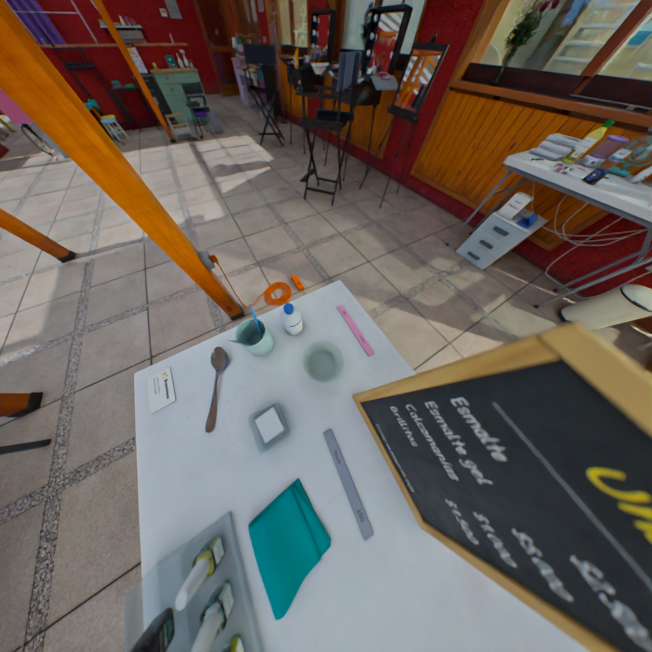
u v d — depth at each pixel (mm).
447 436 186
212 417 340
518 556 150
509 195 1608
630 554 95
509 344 121
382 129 2372
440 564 250
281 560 233
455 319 1333
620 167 1101
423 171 2167
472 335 1264
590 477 102
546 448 117
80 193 2261
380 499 286
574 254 1431
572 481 109
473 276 1573
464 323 1316
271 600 214
